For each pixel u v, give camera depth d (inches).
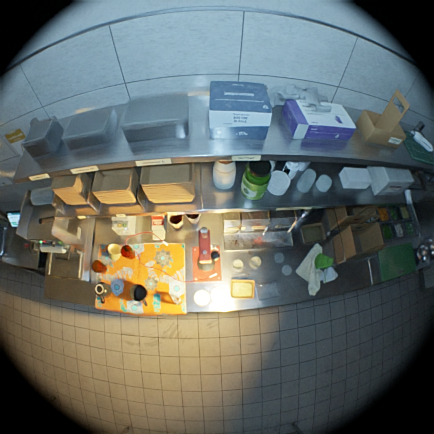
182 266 53.03
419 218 57.94
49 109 26.59
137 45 20.78
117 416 58.06
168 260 53.60
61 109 27.39
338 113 23.94
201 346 74.88
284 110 25.46
